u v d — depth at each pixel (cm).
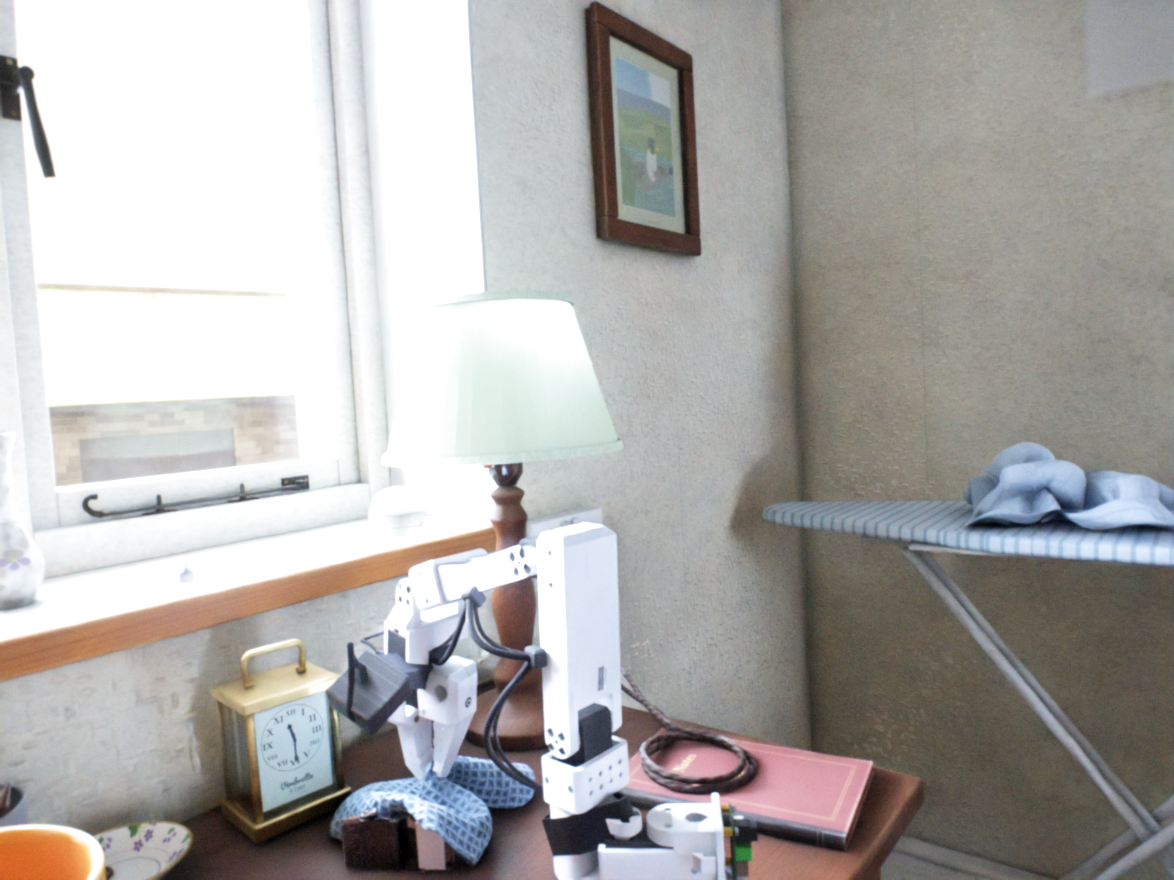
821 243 166.5
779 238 166.1
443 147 101.5
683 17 136.8
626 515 122.6
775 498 163.6
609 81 115.7
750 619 154.7
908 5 151.7
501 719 79.3
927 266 153.8
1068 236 138.6
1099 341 137.0
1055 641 145.1
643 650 126.0
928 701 160.4
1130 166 132.0
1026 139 141.3
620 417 121.6
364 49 109.7
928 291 154.0
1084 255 137.3
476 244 99.2
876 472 163.3
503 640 82.3
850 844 58.8
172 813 69.0
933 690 159.7
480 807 61.5
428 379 74.2
